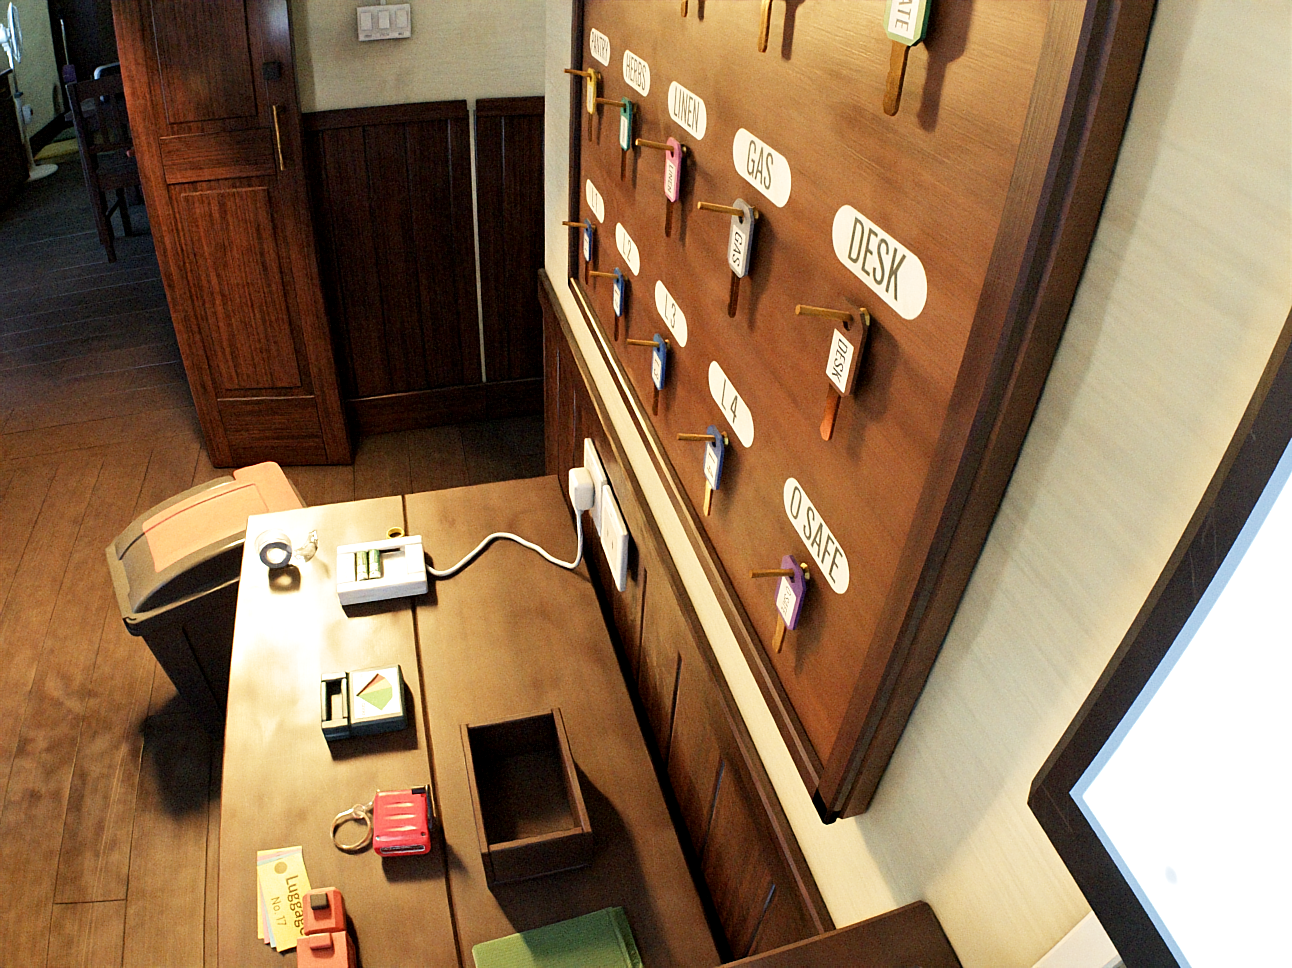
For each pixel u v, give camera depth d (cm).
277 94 178.4
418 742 82.8
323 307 214.3
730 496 51.9
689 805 77.5
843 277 34.7
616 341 72.9
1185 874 15.4
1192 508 20.8
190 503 153.5
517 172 223.9
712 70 45.1
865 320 32.5
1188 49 18.1
